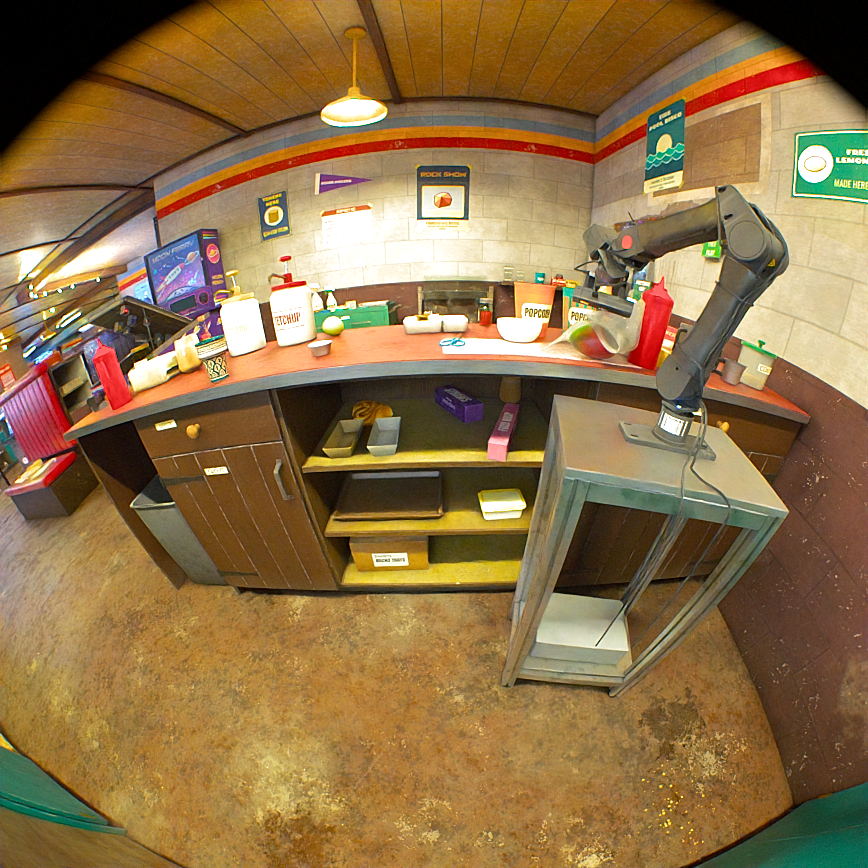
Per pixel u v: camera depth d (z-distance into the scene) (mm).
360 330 979
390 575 1242
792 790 544
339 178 1607
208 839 547
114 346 2214
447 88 995
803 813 386
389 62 649
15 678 659
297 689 988
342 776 786
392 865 594
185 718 837
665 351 670
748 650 972
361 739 880
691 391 431
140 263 3085
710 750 763
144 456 1035
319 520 1008
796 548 778
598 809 695
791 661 741
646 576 916
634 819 651
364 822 686
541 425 1048
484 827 686
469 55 622
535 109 1190
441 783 788
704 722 843
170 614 1158
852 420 503
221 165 1268
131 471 965
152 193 1283
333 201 1748
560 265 2199
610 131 1121
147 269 1562
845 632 535
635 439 491
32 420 1388
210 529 968
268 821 643
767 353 643
